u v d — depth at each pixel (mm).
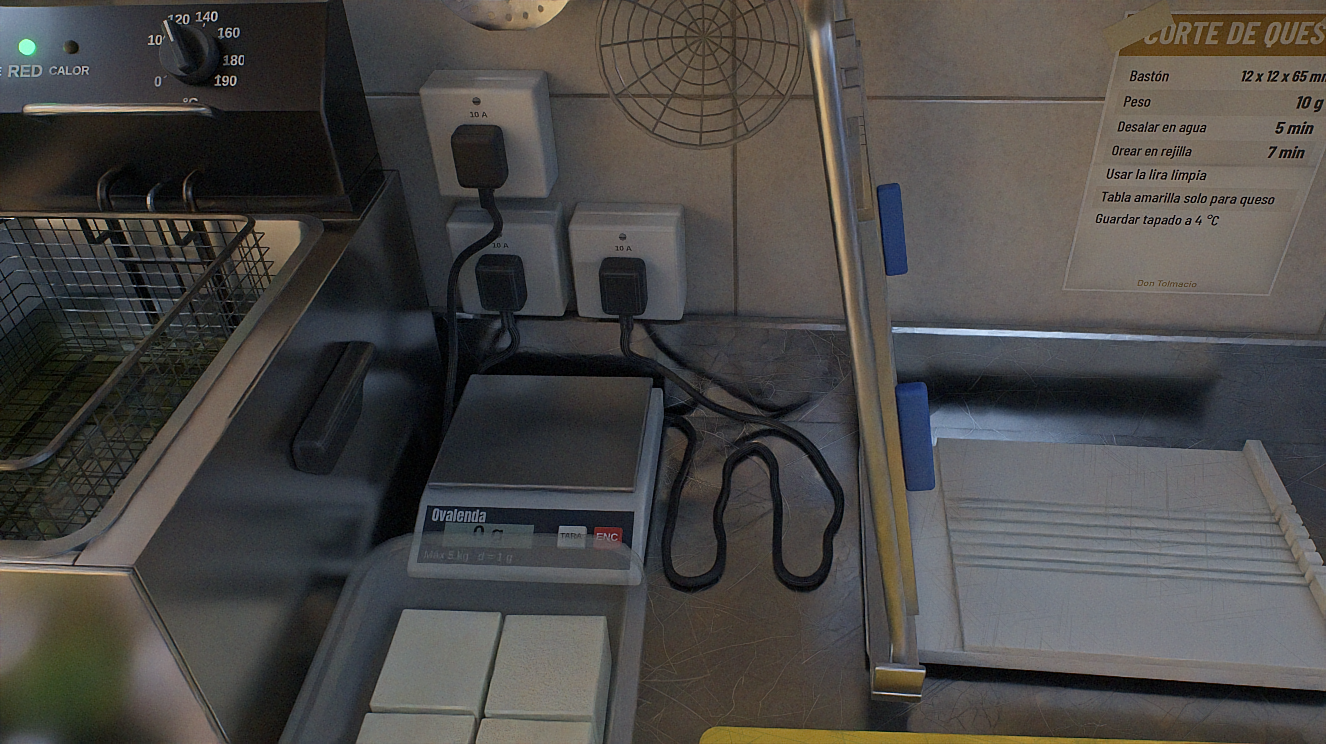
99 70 655
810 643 679
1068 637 639
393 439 738
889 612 583
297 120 645
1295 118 677
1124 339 776
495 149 693
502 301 768
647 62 665
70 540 448
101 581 437
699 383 850
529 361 857
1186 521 713
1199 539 699
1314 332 777
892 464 532
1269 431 812
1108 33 657
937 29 671
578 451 764
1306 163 695
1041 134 706
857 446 835
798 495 792
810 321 807
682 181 761
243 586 528
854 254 442
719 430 858
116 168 677
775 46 645
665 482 810
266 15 648
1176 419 816
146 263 687
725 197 765
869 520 726
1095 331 781
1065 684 646
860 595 710
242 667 528
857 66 545
